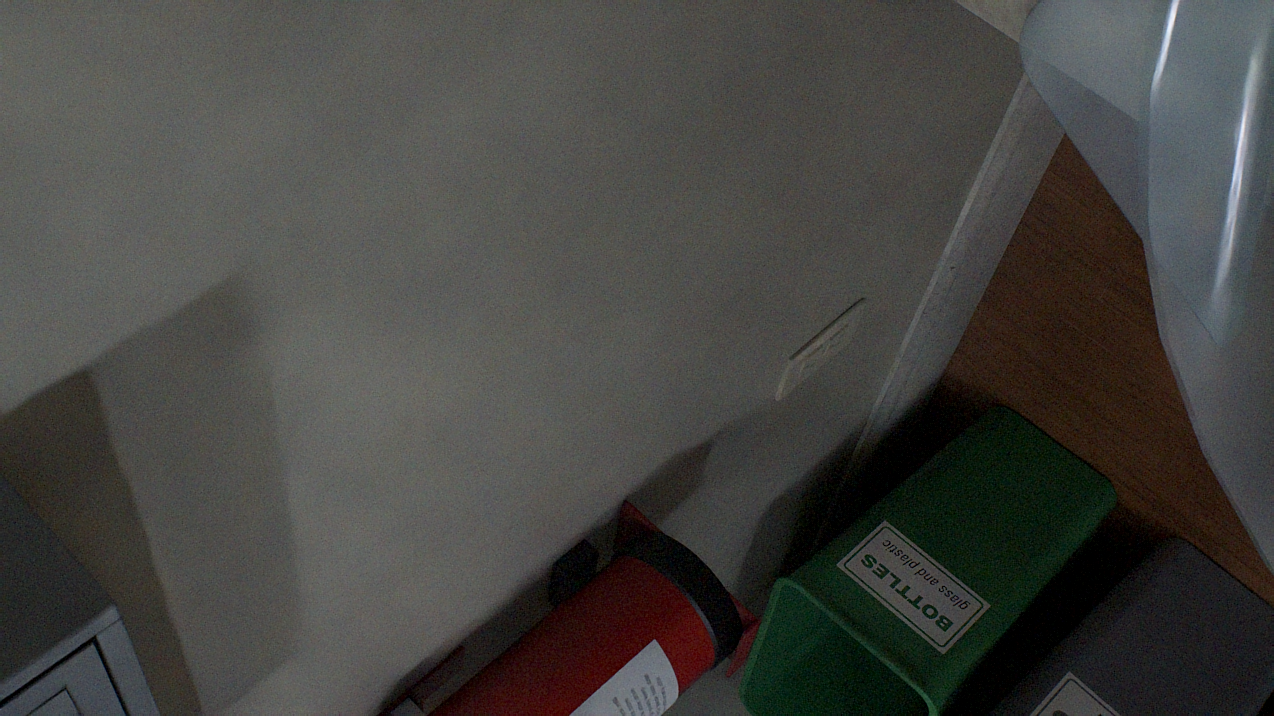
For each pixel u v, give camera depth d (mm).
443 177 709
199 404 682
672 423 1222
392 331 771
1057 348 1675
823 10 908
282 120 593
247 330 672
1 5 458
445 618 1122
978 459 1730
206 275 622
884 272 1400
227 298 644
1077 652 1584
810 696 1876
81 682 571
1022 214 1594
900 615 1583
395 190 686
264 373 706
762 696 1869
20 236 528
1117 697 1557
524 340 899
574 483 1139
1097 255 1554
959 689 1609
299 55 575
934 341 1686
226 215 606
